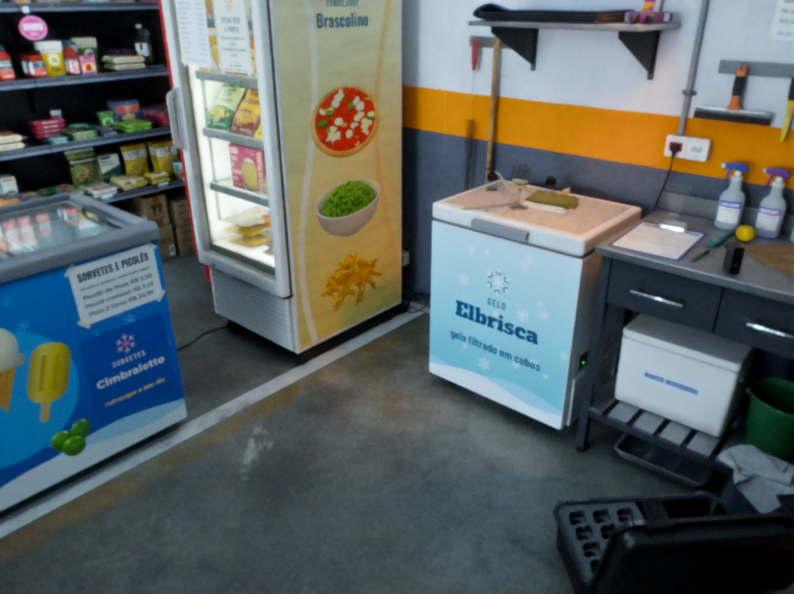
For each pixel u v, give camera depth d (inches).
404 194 134.40
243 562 79.41
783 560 63.15
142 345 92.21
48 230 98.76
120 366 90.50
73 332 83.95
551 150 108.90
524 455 97.83
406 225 136.90
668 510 81.97
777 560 63.14
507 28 97.52
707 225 92.05
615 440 101.11
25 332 79.33
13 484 83.62
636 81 96.06
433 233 102.99
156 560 79.70
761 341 75.36
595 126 102.47
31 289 78.43
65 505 88.29
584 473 94.14
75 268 81.75
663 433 88.99
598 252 84.68
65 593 75.31
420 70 121.48
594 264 90.44
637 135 98.54
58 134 145.70
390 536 83.21
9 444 81.75
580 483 92.22
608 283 86.24
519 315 96.89
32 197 140.25
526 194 104.72
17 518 86.07
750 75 85.95
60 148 138.97
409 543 82.15
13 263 75.90
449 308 105.99
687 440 101.10
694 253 82.10
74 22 149.68
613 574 62.98
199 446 99.81
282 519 85.92
